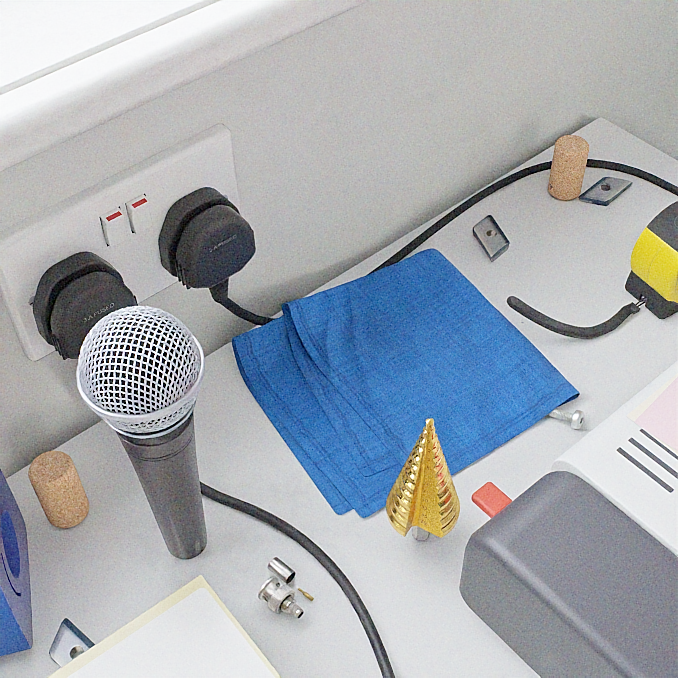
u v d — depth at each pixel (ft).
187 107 1.687
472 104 2.241
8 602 1.519
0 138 1.373
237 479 1.858
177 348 1.359
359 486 1.831
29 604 1.672
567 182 2.324
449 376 1.995
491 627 1.607
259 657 1.459
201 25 1.528
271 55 1.746
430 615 1.666
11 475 1.928
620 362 2.030
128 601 1.694
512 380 1.981
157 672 1.446
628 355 2.042
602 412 1.945
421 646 1.629
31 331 1.705
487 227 2.284
